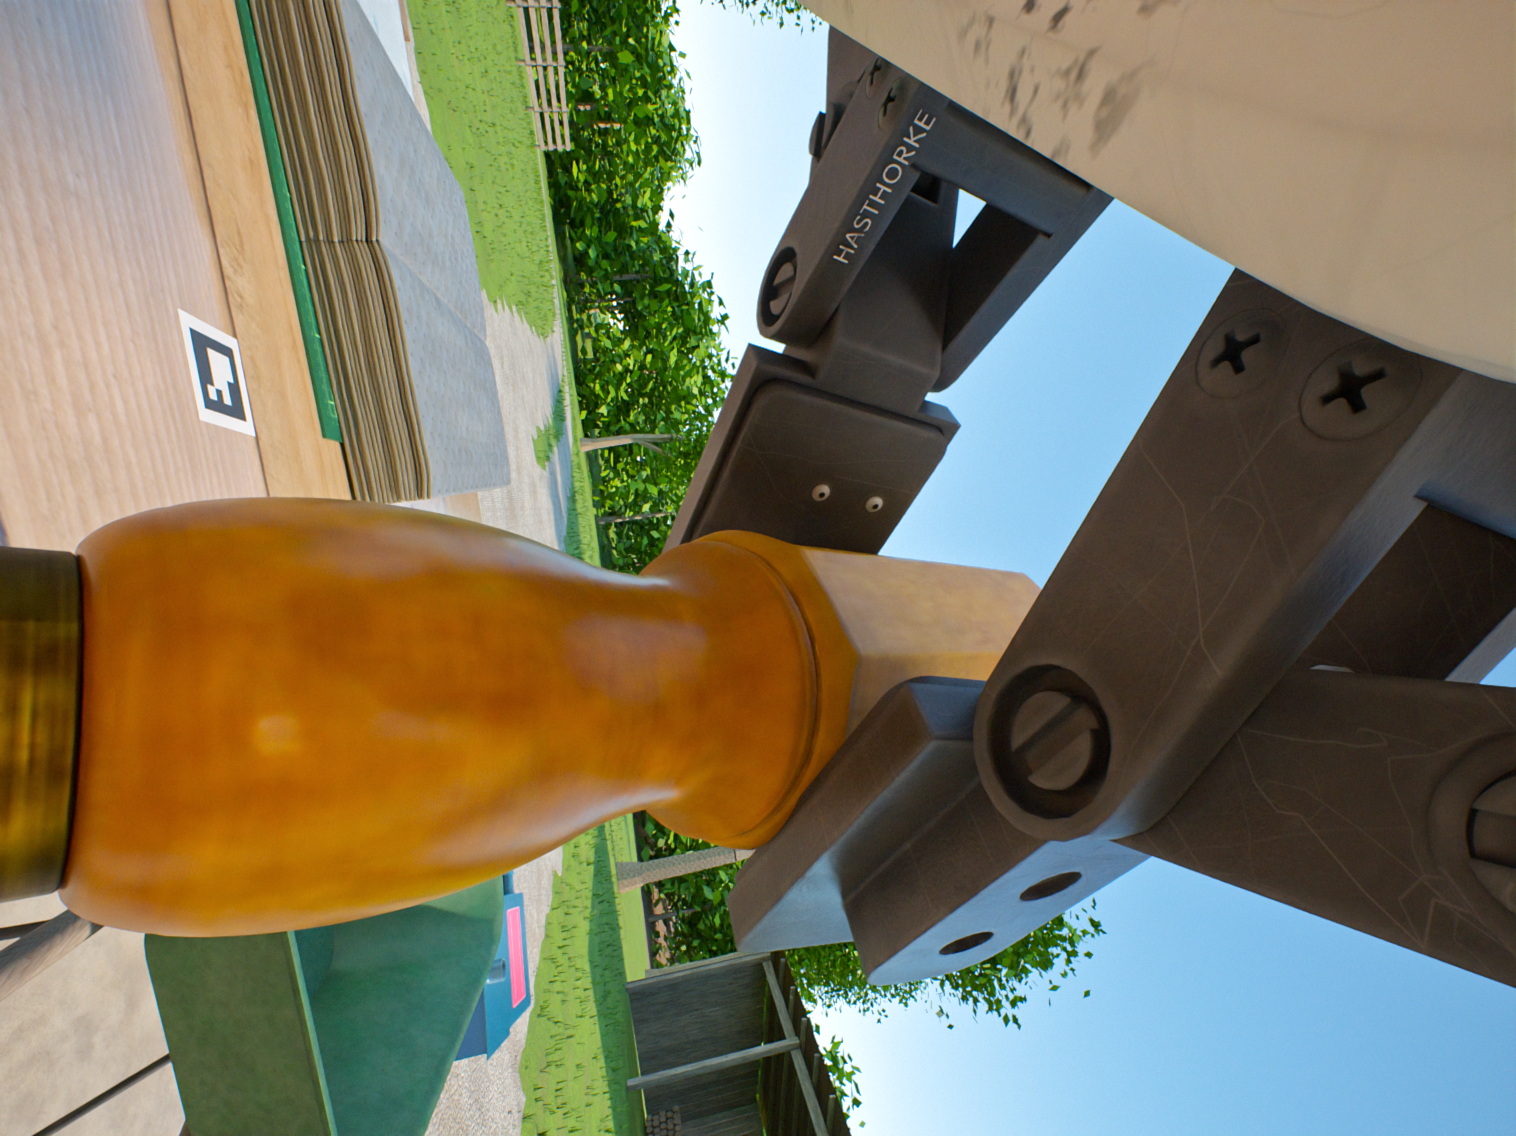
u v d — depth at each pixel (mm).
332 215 529
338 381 555
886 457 95
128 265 333
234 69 468
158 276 355
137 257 341
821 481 95
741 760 62
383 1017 1296
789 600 65
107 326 313
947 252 89
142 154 356
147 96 366
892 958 62
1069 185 73
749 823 66
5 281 262
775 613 64
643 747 53
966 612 88
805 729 63
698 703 58
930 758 50
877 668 68
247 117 478
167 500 339
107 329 313
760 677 62
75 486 283
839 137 75
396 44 947
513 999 2266
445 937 1546
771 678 62
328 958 1362
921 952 63
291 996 870
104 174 325
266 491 436
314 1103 891
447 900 1588
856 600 72
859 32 50
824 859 59
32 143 284
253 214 468
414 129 688
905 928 60
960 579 94
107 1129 1285
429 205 712
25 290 271
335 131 519
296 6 501
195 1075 918
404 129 648
